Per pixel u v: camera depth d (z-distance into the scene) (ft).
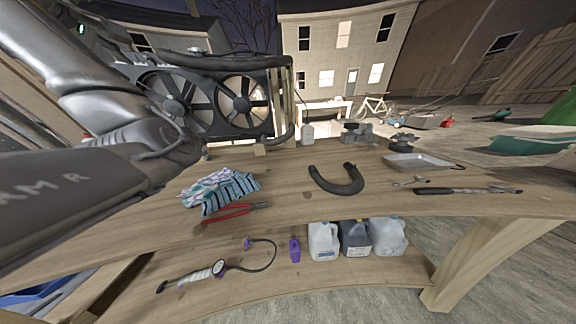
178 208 1.560
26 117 3.541
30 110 3.579
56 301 2.727
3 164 0.373
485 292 2.883
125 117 0.672
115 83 0.707
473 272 2.060
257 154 2.712
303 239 2.935
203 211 1.426
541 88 15.324
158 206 1.626
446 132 10.320
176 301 2.361
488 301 2.798
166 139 0.667
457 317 2.599
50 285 2.934
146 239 1.280
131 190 0.503
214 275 2.404
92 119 0.655
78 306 2.603
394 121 12.534
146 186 0.553
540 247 3.629
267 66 1.682
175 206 1.594
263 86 2.107
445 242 3.514
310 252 2.632
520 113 13.037
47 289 2.810
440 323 2.525
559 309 2.870
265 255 2.717
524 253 3.489
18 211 0.347
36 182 0.378
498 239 1.734
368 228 2.505
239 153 2.902
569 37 14.684
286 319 2.478
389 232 2.361
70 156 0.436
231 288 2.367
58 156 0.424
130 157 0.531
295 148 2.961
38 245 0.392
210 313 2.210
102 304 3.069
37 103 3.655
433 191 1.494
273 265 2.565
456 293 2.325
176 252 2.978
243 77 2.066
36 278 1.189
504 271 3.174
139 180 0.520
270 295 2.249
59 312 2.605
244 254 2.768
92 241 1.357
